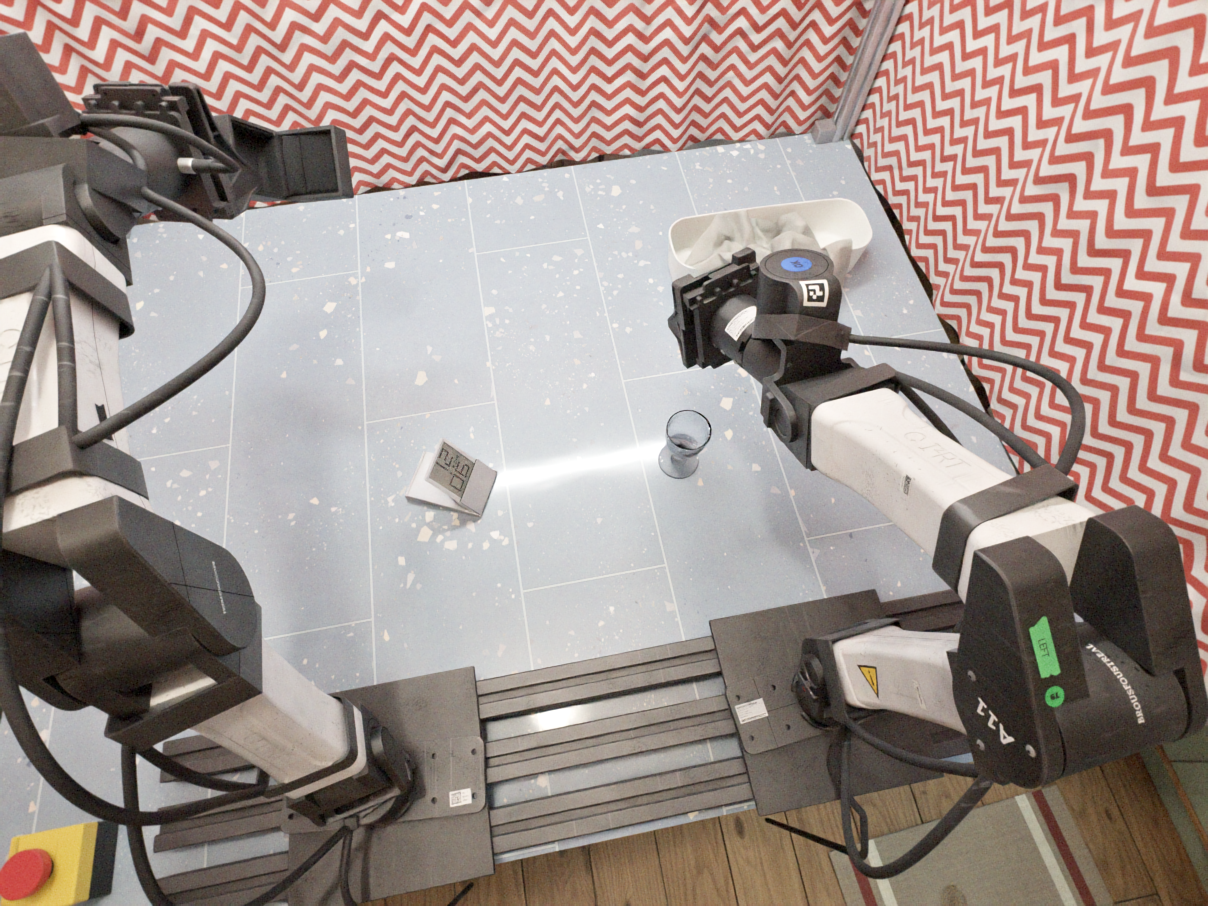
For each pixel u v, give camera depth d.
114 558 0.291
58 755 0.706
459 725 0.675
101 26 0.787
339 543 0.807
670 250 0.934
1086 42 0.659
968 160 0.844
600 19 0.892
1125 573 0.306
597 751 0.669
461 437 0.869
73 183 0.383
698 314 0.601
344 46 0.851
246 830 0.640
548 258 0.999
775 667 0.698
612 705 0.726
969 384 0.901
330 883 0.616
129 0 0.761
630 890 1.399
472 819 0.638
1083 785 1.481
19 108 0.382
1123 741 0.305
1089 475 0.744
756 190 1.058
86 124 0.437
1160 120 0.596
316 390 0.901
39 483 0.298
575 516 0.821
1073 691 0.299
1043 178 0.726
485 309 0.959
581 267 0.991
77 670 0.327
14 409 0.300
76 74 0.832
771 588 0.781
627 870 1.414
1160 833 1.440
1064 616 0.297
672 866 1.417
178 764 0.405
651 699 0.728
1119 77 0.619
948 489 0.363
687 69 0.967
